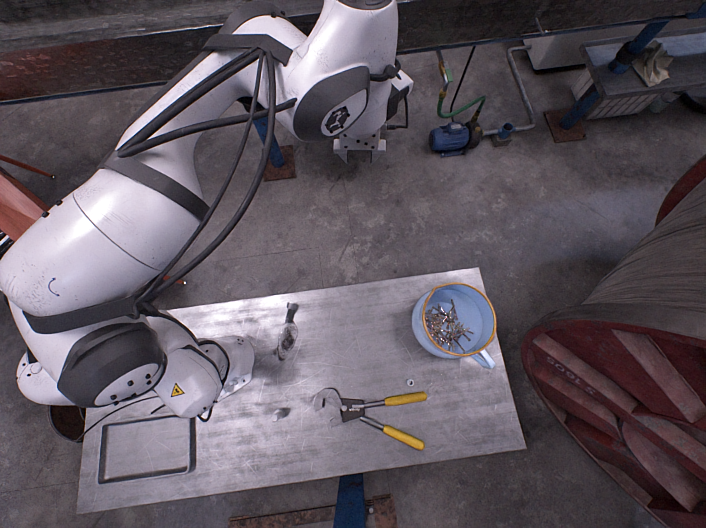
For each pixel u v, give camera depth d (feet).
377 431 3.052
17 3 3.965
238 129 7.444
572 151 7.049
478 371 3.183
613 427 4.088
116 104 7.746
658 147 7.022
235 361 2.902
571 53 7.146
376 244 6.541
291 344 3.303
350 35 1.062
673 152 6.977
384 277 6.337
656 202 6.649
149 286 1.111
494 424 3.044
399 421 3.072
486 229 6.574
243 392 3.183
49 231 0.912
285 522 5.158
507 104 7.453
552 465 5.337
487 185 6.862
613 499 5.178
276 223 6.733
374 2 1.029
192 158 1.246
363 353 3.261
